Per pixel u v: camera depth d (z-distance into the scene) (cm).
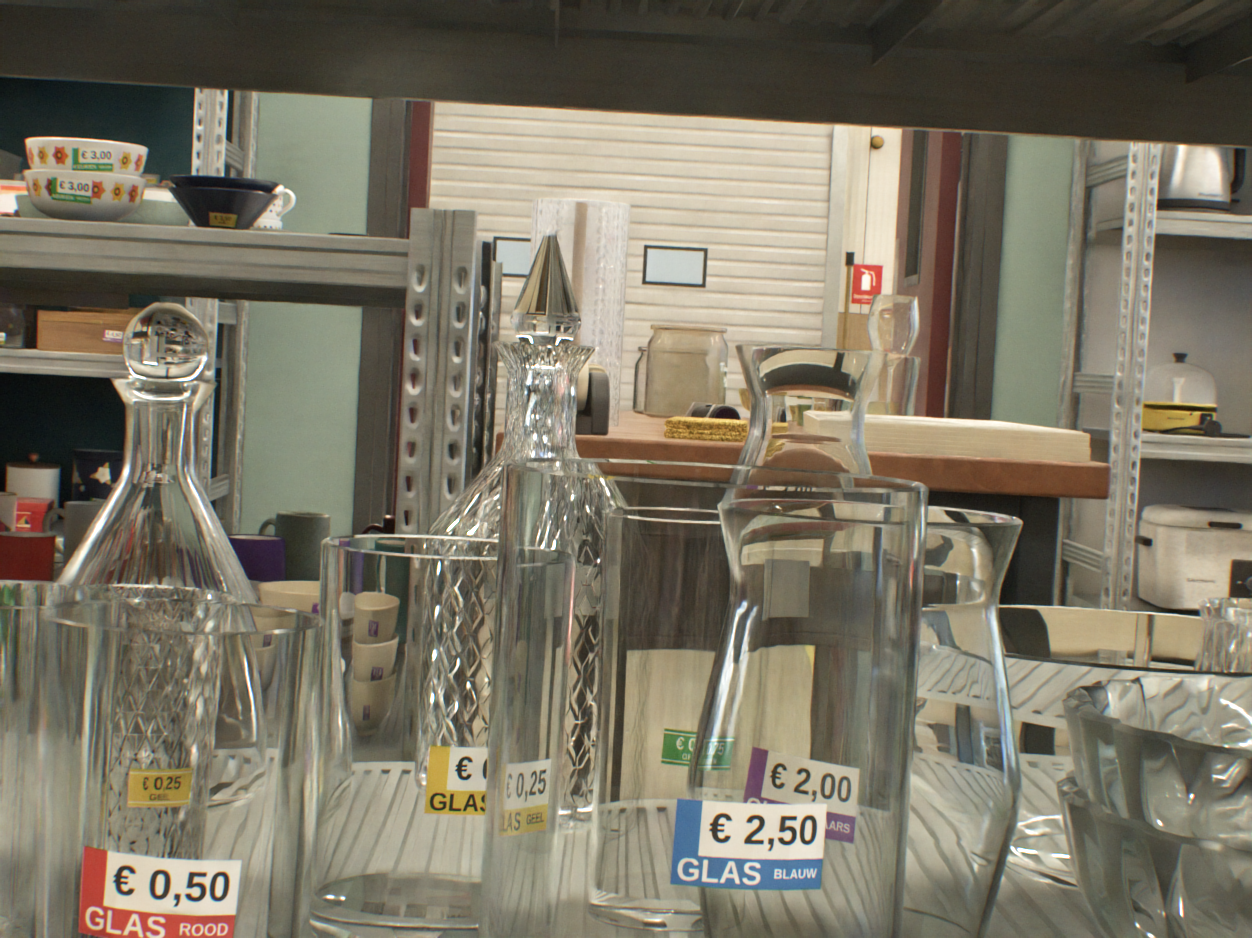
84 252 219.1
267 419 533.6
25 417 512.8
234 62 112.5
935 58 113.5
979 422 246.2
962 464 222.1
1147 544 494.7
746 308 1143.3
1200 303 519.4
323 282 219.6
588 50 113.0
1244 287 519.5
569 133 1136.0
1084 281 520.0
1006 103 113.8
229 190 223.9
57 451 513.4
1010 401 538.6
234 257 219.5
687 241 1140.8
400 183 534.7
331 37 112.6
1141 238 469.2
